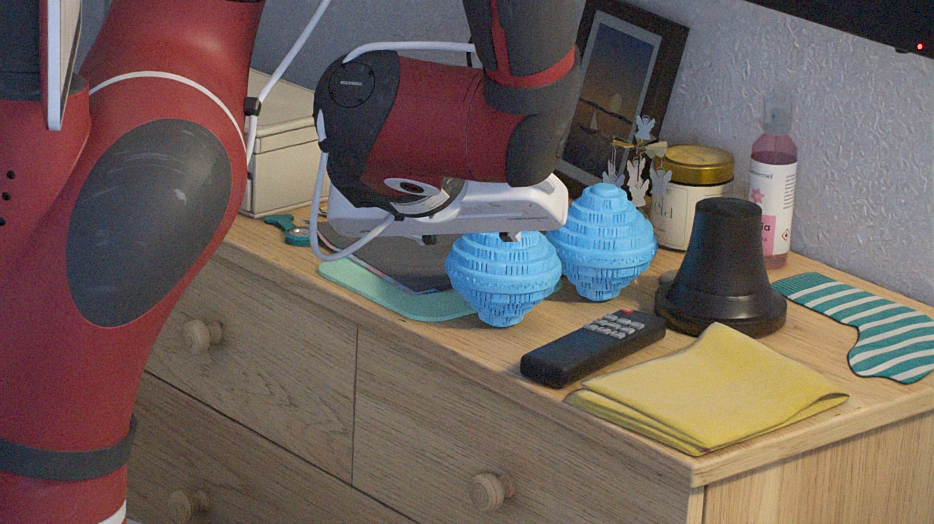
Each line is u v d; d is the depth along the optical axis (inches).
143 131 73.86
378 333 99.88
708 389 93.03
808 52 106.71
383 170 85.02
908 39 98.09
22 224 73.49
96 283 72.73
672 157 106.94
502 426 96.15
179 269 73.87
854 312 101.56
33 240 73.52
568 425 92.71
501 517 97.11
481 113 82.36
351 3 127.97
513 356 96.36
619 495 92.10
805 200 108.24
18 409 73.91
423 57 124.66
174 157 73.48
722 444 89.69
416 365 99.26
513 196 89.85
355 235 93.84
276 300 105.18
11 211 73.36
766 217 105.14
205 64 78.98
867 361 97.17
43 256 73.20
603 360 95.19
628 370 93.87
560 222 91.44
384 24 126.38
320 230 106.51
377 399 101.41
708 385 93.31
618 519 92.36
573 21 80.38
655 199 107.37
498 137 82.04
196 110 75.16
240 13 79.96
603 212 100.07
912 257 104.54
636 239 99.93
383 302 100.26
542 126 81.53
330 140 84.13
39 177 73.21
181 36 79.23
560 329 99.00
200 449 111.08
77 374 73.54
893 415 94.50
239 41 80.34
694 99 111.93
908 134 103.59
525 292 96.87
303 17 130.97
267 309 105.74
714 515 90.50
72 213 73.09
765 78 108.70
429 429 99.36
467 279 97.00
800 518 93.53
